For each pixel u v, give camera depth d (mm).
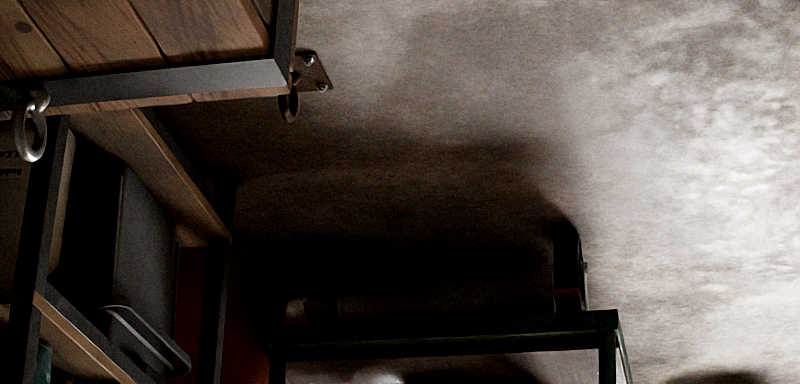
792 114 2161
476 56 2052
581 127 2222
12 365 1607
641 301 2827
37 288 1654
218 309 2276
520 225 2537
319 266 2569
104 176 2082
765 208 2448
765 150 2265
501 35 2001
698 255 2627
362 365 2559
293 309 2918
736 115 2171
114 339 1986
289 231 2590
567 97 2144
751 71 2057
